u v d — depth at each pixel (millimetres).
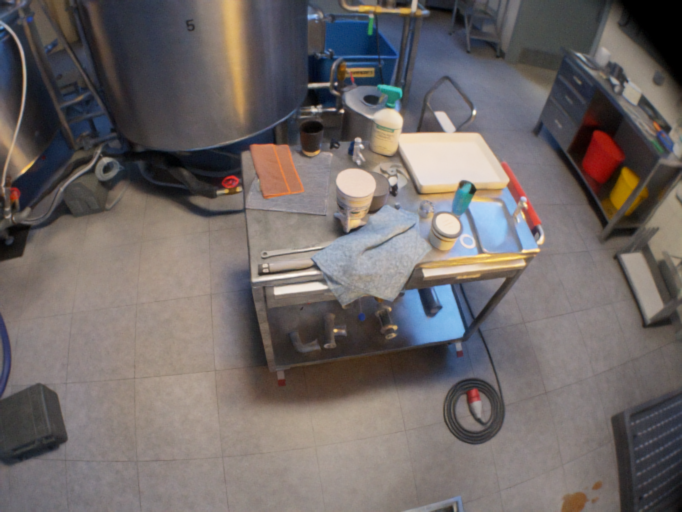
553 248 2140
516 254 1077
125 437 1667
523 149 2591
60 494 1510
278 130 2080
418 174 1236
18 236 2253
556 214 2277
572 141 2247
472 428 1663
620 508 1347
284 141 2157
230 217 2248
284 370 1824
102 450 1632
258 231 1131
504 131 2687
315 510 1522
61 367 1825
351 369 1820
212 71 1482
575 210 2305
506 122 2753
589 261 2097
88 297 2019
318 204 1171
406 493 1541
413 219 1141
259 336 1904
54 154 2652
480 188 1202
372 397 1755
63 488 1526
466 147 1314
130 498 1530
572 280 2029
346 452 1641
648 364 1733
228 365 1837
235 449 1653
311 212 1156
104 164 2135
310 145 1220
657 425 1433
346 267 1048
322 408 1737
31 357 1847
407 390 1765
